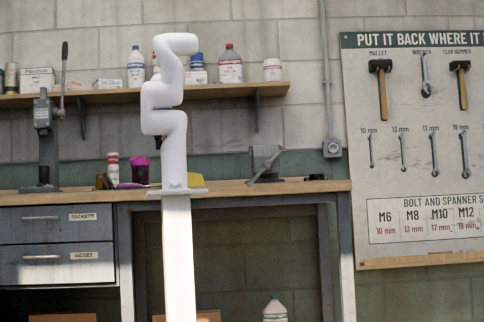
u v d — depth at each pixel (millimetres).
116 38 3823
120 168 3740
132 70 3691
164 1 3859
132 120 3773
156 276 3681
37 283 2976
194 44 2883
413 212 3756
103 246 3008
